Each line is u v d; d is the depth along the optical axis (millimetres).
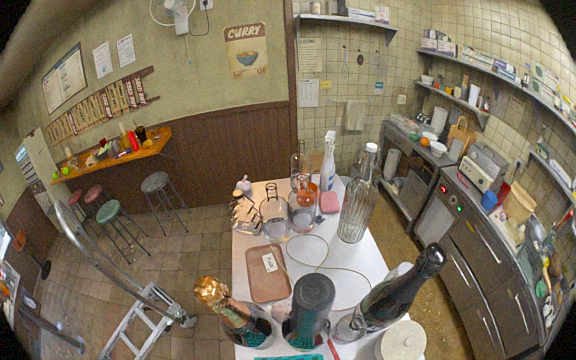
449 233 1044
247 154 1779
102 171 1422
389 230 1666
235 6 993
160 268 1437
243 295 438
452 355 623
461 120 1220
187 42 1090
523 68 387
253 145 1733
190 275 1409
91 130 1249
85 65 860
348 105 1548
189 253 1584
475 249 779
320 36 1224
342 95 1559
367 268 475
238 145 1708
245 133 1650
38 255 966
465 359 531
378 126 1794
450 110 1325
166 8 778
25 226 806
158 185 1434
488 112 886
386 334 276
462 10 676
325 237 571
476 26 640
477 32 666
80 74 875
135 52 1003
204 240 1704
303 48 1272
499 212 674
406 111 1719
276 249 546
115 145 1261
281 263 508
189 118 1452
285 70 1371
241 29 1116
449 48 942
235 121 1567
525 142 574
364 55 1345
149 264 1455
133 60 1035
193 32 1053
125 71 1068
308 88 1482
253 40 1185
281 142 1759
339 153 1930
